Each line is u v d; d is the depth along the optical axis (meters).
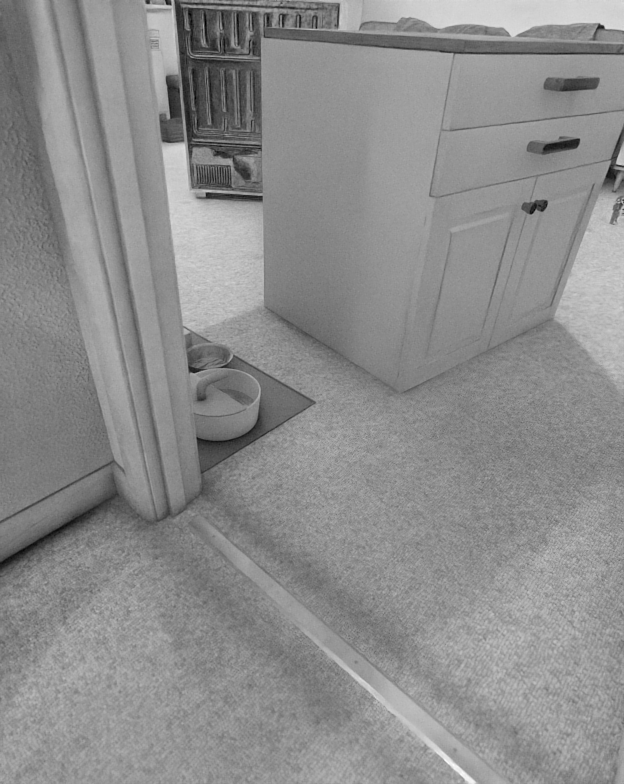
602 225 2.645
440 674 0.786
